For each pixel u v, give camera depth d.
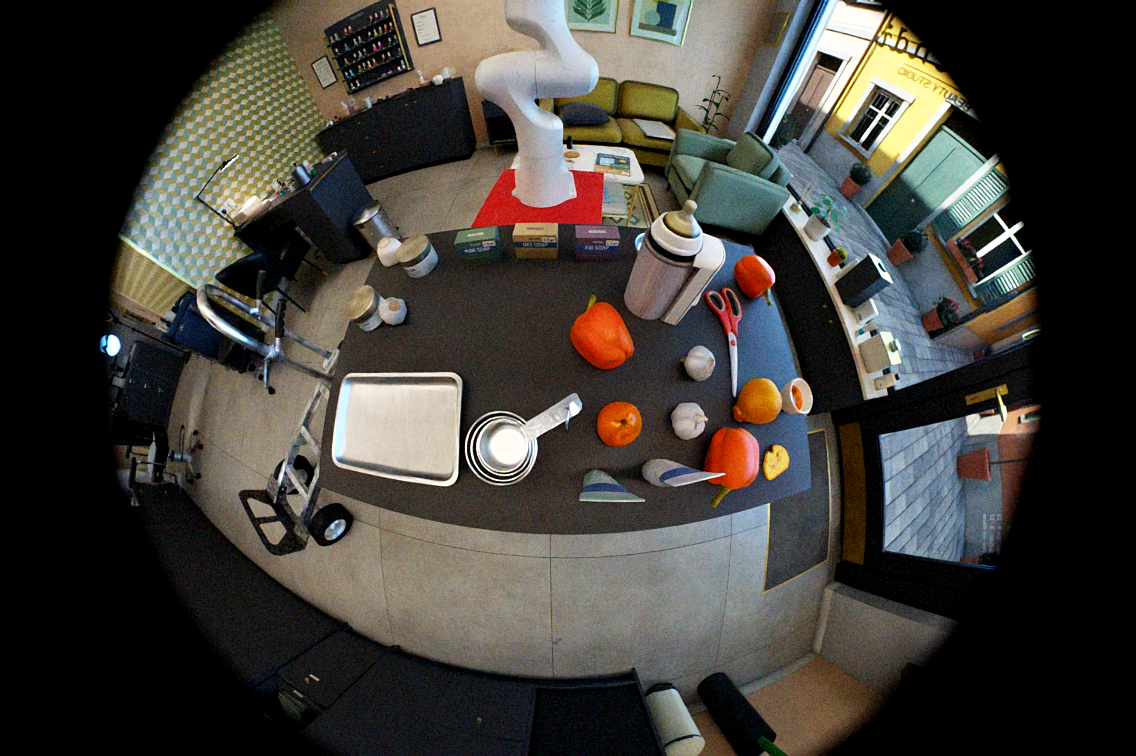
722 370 0.366
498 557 0.882
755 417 0.295
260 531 0.414
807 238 1.068
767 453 0.314
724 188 1.127
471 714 0.331
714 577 0.839
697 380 0.340
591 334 0.307
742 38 0.757
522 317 0.388
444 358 0.360
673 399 0.348
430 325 0.380
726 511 0.289
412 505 0.280
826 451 1.044
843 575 0.668
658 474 0.241
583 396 0.347
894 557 0.412
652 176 1.875
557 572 0.869
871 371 0.718
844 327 0.854
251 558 0.571
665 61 1.164
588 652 0.699
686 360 0.345
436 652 0.633
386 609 0.696
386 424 0.315
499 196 0.612
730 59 0.982
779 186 1.036
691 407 0.306
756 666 0.561
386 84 1.107
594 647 0.711
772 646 0.607
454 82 1.202
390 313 0.344
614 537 0.934
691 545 0.910
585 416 0.337
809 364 1.140
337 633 0.490
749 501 0.292
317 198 0.857
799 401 0.321
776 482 0.300
